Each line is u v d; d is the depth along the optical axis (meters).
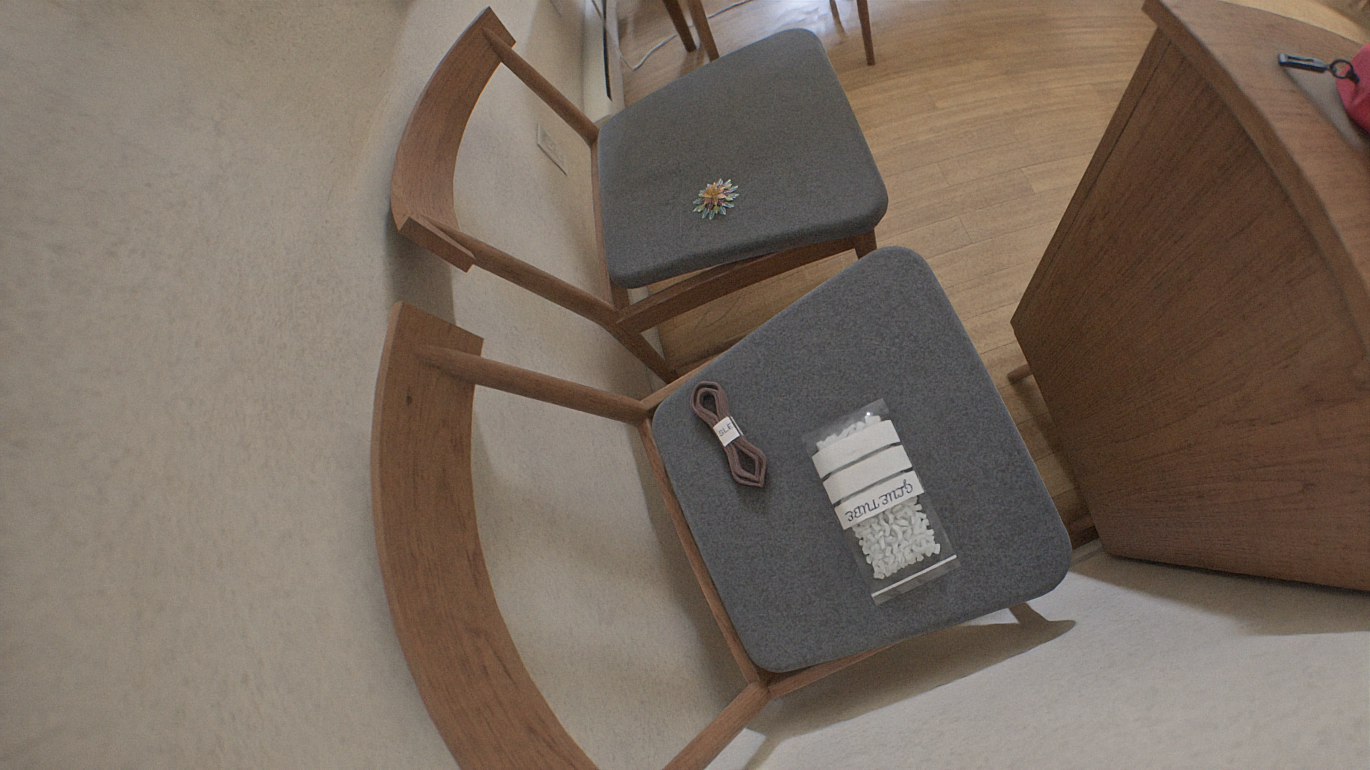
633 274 0.539
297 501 0.148
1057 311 0.627
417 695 0.222
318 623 0.148
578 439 0.579
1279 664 0.271
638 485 0.713
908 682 0.606
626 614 0.555
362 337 0.232
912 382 0.530
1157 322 0.425
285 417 0.138
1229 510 0.423
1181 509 0.514
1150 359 0.464
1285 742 0.200
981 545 0.521
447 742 0.202
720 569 0.517
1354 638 0.242
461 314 0.382
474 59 0.289
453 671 0.232
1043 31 1.062
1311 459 0.295
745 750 0.554
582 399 0.445
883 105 1.035
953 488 0.524
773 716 0.666
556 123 0.673
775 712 0.684
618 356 0.779
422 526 0.248
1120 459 0.624
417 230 0.240
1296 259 0.239
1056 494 0.983
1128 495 0.640
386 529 0.212
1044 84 1.046
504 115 0.477
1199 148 0.269
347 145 0.150
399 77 0.193
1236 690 0.273
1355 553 0.272
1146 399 0.503
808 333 0.533
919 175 1.022
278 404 0.129
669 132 0.550
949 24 1.058
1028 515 0.523
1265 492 0.361
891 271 0.538
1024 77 1.047
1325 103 0.197
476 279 0.415
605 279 0.574
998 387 0.994
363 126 0.165
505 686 0.272
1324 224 0.197
